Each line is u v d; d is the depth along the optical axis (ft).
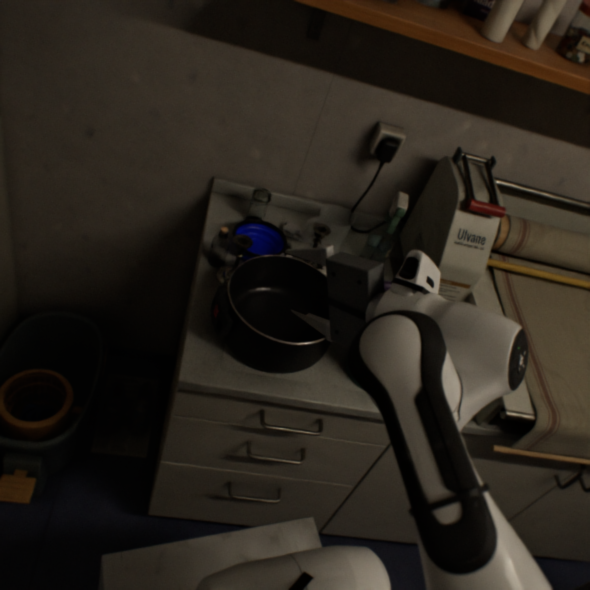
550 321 4.475
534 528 5.526
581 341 4.419
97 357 5.750
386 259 4.964
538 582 1.520
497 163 4.764
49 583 4.921
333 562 2.312
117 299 5.924
